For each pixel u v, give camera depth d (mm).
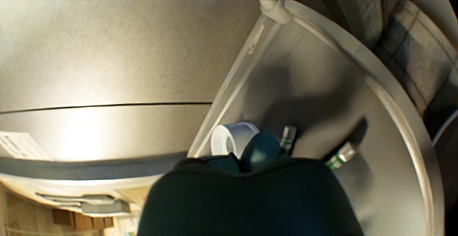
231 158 92
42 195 340
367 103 76
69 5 80
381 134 65
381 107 65
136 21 165
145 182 639
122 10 140
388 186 52
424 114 168
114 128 328
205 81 331
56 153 272
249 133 182
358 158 82
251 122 203
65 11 82
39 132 180
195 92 348
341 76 95
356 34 253
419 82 182
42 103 148
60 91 167
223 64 308
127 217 1810
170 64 258
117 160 468
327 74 107
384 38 310
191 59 267
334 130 104
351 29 233
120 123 324
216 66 305
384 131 62
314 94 121
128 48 194
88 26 126
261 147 85
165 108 352
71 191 449
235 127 183
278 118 162
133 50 201
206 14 202
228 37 254
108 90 236
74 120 237
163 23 188
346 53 84
